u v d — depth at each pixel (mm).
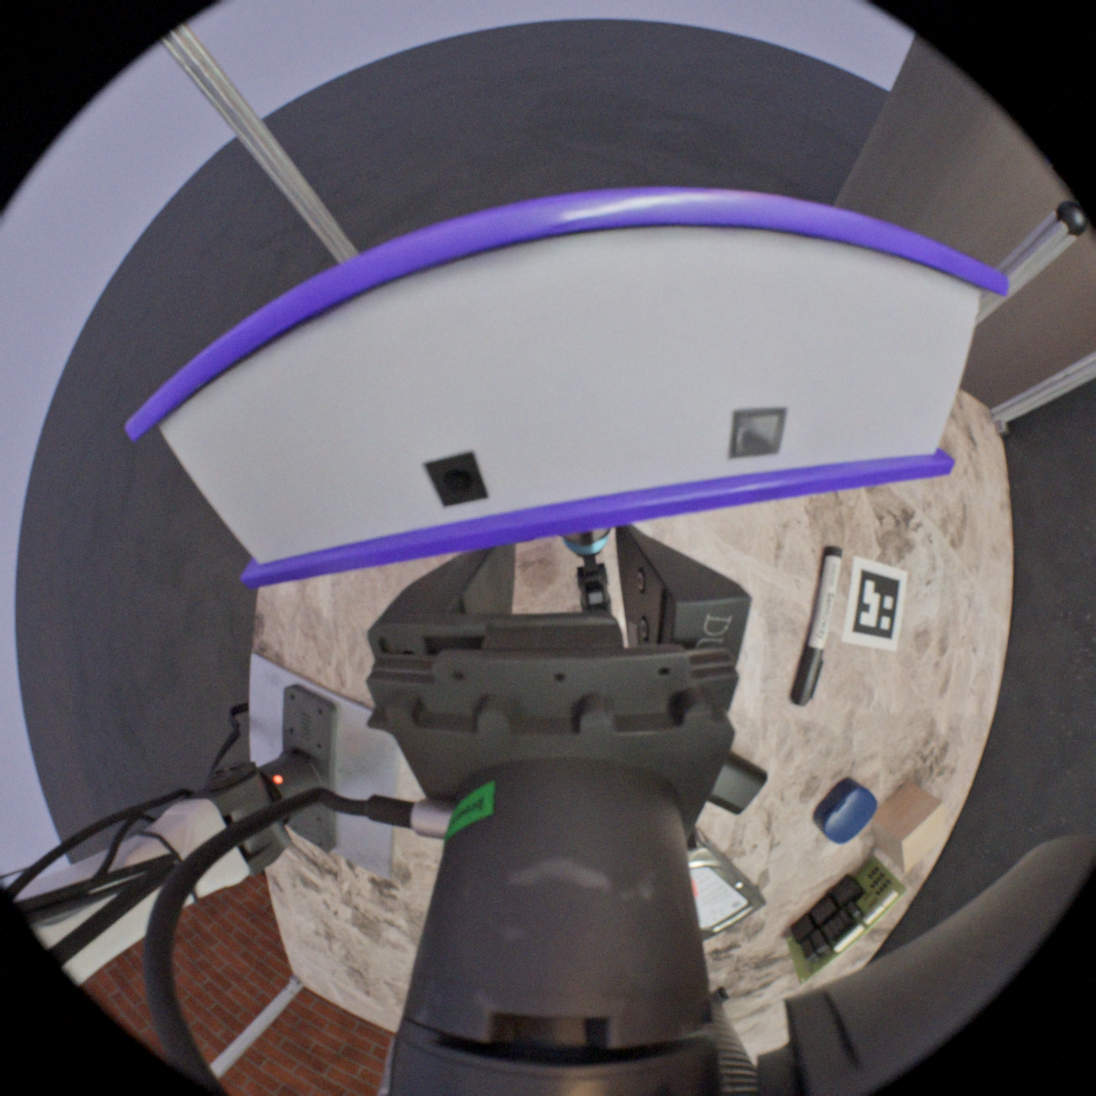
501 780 63
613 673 63
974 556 223
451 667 65
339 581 315
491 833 52
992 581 214
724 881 212
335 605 313
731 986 197
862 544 252
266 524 59
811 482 52
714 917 206
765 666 256
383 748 280
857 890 174
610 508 56
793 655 253
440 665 65
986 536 221
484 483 56
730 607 77
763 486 53
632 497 57
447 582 96
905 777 212
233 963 471
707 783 68
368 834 272
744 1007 182
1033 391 144
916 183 259
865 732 230
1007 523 214
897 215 375
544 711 68
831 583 240
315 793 75
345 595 312
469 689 67
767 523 269
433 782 74
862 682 238
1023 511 191
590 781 60
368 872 278
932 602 231
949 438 241
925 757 209
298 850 291
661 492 56
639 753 64
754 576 266
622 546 133
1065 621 114
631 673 63
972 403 235
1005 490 217
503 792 60
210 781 164
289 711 287
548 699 67
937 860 191
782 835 230
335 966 262
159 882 62
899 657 233
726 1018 148
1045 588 151
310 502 56
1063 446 116
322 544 64
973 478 231
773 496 55
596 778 60
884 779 217
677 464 54
